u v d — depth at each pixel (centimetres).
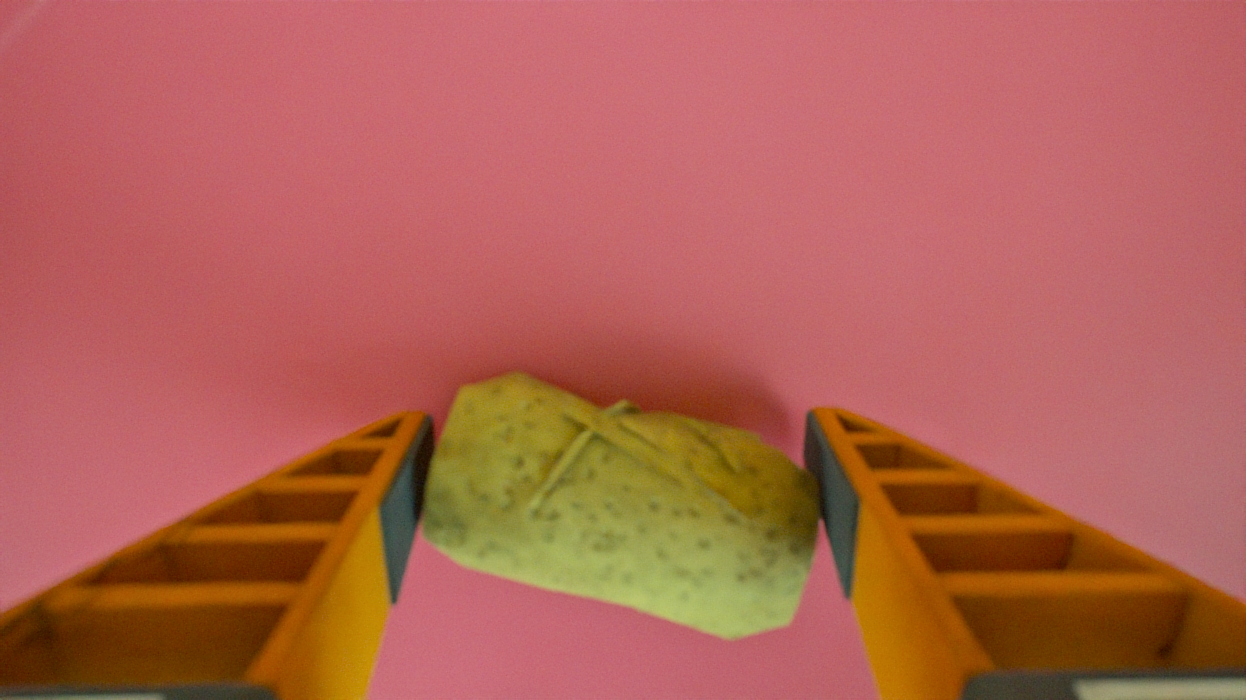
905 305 16.0
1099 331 16.1
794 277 15.9
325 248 15.6
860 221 16.0
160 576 11.0
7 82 15.5
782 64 16.0
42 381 15.4
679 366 15.8
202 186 15.6
